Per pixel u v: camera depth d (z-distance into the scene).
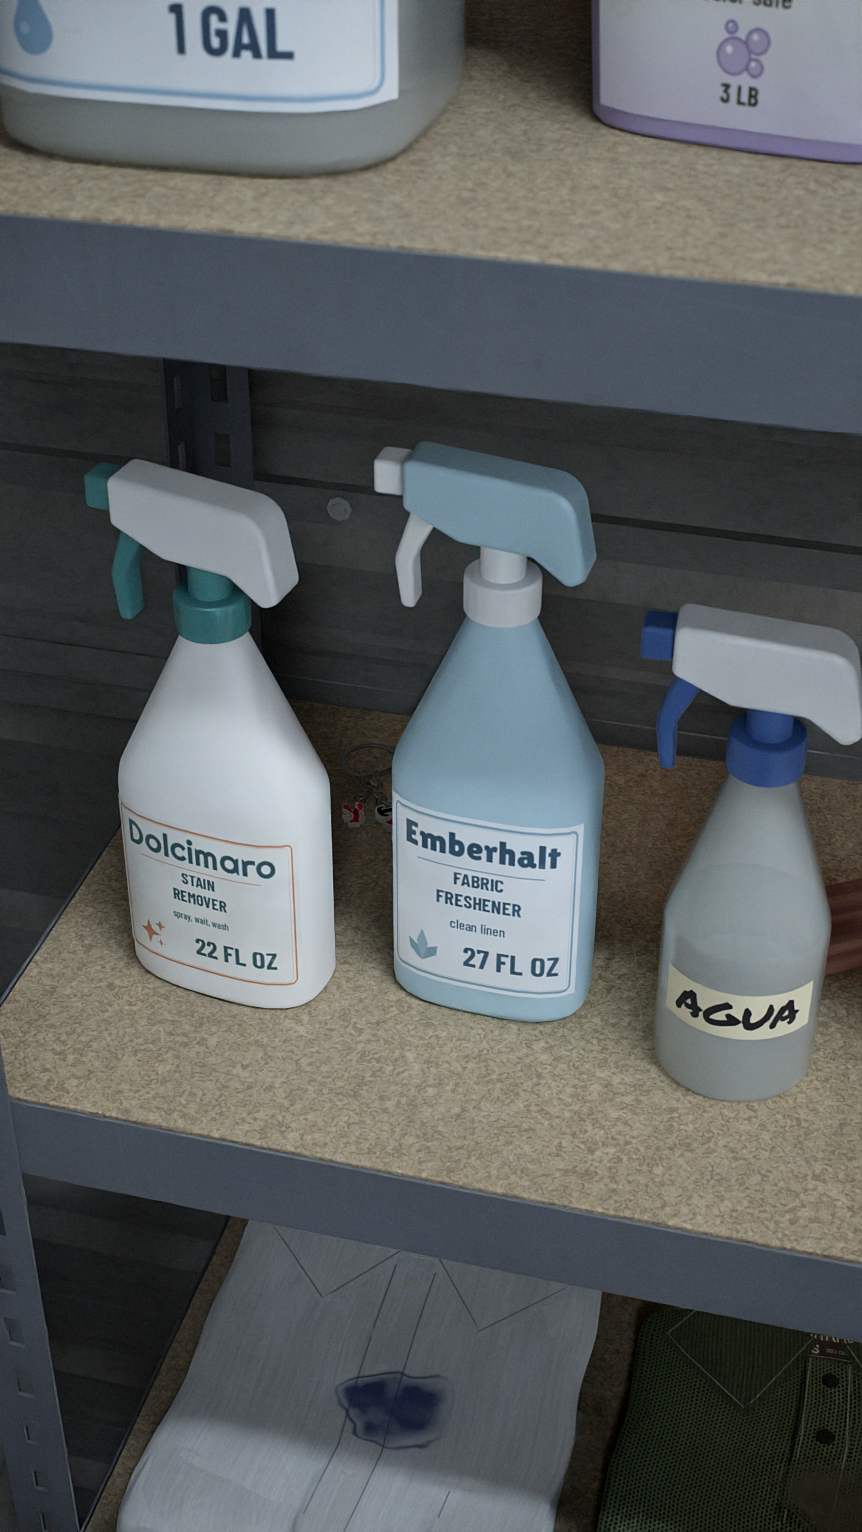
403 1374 1.197
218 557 0.820
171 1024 0.923
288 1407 1.179
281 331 0.645
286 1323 1.231
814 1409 1.180
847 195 0.662
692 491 1.045
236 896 0.895
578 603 1.099
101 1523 1.163
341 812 1.061
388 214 0.645
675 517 1.056
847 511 1.028
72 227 0.644
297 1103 0.881
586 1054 0.907
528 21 0.846
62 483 1.166
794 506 1.035
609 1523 1.116
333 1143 0.861
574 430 1.041
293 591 1.143
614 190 0.665
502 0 0.876
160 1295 1.521
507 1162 0.852
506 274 0.615
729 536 1.068
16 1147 0.898
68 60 0.663
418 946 0.917
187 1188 0.884
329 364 0.647
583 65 0.790
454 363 0.636
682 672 0.792
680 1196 0.836
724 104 0.692
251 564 0.815
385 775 1.089
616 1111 0.877
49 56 0.666
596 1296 1.253
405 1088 0.889
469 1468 1.143
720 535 1.070
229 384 1.056
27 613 1.199
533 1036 0.917
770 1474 1.141
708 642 0.782
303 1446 1.157
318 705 1.147
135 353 0.663
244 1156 0.863
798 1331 1.227
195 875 0.897
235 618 0.840
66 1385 1.616
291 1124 0.870
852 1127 0.869
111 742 1.246
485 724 0.845
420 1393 1.186
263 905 0.894
